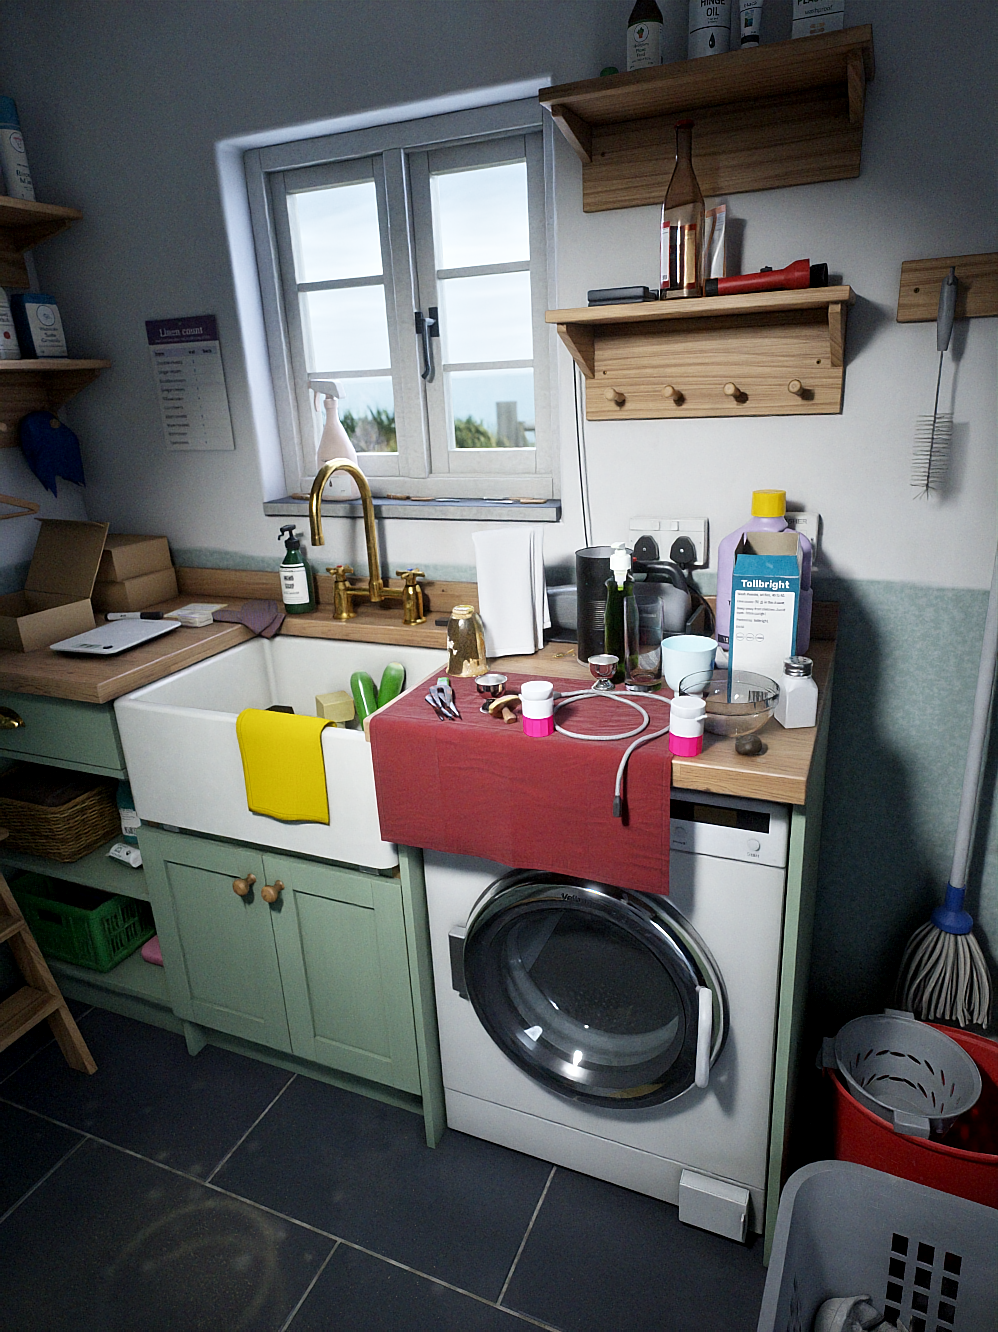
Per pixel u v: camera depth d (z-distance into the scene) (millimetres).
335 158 1800
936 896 1693
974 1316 1225
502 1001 1477
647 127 1456
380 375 1946
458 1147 1653
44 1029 2019
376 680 1866
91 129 1916
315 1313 1376
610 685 1402
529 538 1539
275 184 1898
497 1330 1338
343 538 1990
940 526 1484
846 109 1339
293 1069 1849
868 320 1431
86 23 1839
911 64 1305
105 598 2065
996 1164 1295
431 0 1549
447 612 1919
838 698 1647
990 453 1421
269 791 1480
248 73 1729
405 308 1841
